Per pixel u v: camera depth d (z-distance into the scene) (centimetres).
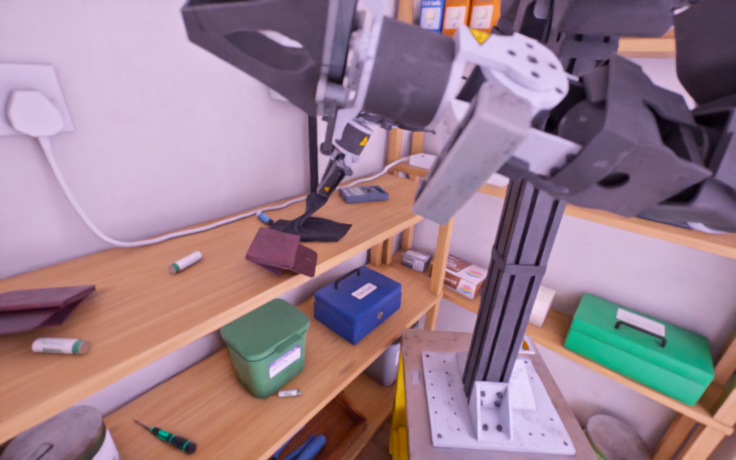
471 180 17.6
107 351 35.4
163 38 52.8
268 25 17.9
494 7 79.0
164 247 55.8
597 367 83.1
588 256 94.1
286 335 65.1
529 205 45.2
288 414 64.8
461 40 18.4
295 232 61.0
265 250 48.7
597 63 37.7
